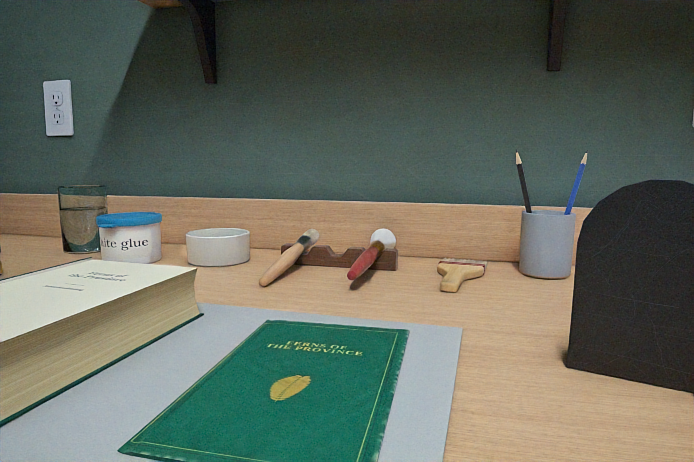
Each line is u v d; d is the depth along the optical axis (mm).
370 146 826
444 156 796
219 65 877
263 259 781
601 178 738
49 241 943
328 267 725
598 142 732
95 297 374
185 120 911
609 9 701
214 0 849
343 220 823
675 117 699
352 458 251
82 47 949
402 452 260
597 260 350
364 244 820
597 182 741
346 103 826
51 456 250
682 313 324
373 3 790
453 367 368
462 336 442
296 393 322
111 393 323
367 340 418
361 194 842
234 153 894
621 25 700
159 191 949
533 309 521
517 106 755
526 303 543
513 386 343
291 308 525
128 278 435
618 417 298
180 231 911
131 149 952
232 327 456
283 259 661
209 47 851
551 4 701
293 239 853
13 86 1009
